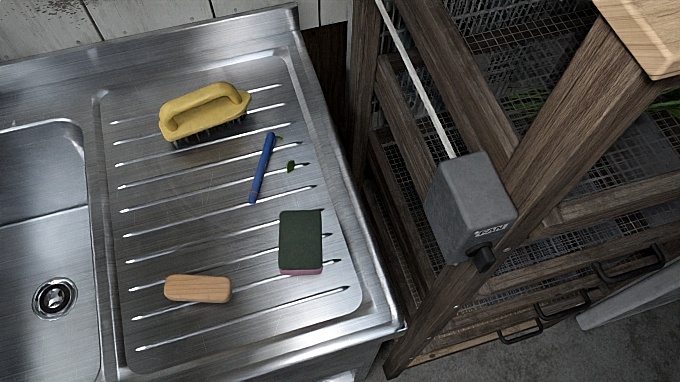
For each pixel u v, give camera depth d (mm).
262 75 929
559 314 935
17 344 967
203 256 763
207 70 933
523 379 1528
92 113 878
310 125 873
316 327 710
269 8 916
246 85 917
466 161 465
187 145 856
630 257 1009
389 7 1015
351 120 1041
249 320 719
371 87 932
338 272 753
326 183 823
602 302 1416
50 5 794
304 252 732
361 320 714
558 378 1530
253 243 774
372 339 703
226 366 683
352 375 1319
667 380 1531
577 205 489
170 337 705
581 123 329
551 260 716
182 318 719
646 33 248
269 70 934
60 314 993
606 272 958
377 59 888
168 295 699
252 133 868
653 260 971
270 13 918
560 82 340
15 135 875
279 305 727
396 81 865
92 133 858
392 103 858
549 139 369
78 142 931
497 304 928
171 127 813
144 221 789
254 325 716
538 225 490
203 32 910
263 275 750
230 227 786
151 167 835
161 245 771
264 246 772
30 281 1025
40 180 993
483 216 439
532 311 1163
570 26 956
